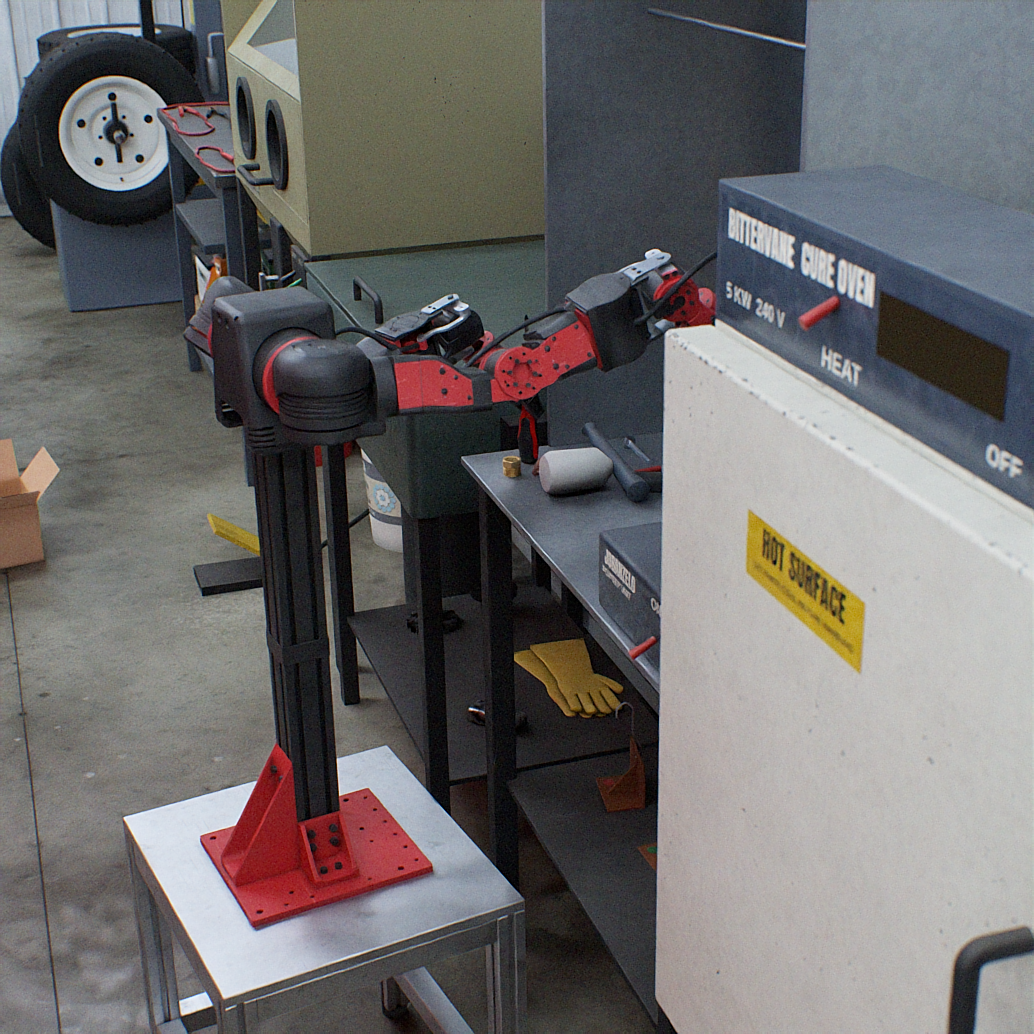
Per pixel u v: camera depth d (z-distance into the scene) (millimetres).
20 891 2988
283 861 2185
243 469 4932
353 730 3496
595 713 3099
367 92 3281
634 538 1988
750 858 1518
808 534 1315
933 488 1163
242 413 1930
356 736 3473
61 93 6025
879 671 1234
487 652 2630
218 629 3950
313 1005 2683
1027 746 1061
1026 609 1040
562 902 2925
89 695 3661
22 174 7212
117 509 4661
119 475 4907
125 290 6607
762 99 2475
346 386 1801
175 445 5136
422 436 2620
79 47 5996
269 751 3424
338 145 3300
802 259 1370
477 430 2646
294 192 3443
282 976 2009
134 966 2785
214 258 5628
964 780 1140
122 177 6246
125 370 5860
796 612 1354
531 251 3309
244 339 1891
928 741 1180
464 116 3359
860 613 1249
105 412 5441
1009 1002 1124
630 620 1946
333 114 3275
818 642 1324
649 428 2615
